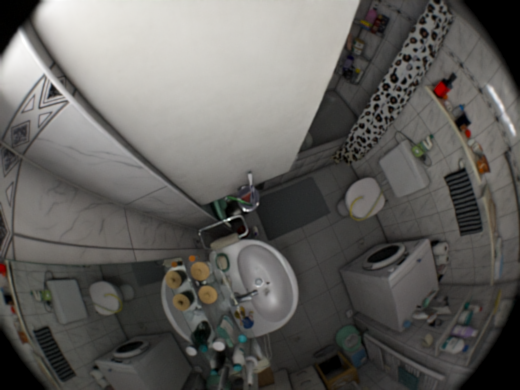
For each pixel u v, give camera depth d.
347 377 0.919
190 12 0.107
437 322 0.558
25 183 0.095
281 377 1.186
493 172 0.335
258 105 0.298
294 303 0.883
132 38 0.104
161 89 0.187
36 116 0.077
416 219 1.253
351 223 1.858
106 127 0.179
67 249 0.157
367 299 1.219
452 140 0.664
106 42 0.089
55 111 0.097
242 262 1.071
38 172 0.125
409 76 0.678
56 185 0.166
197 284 0.611
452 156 0.707
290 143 0.496
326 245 1.791
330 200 1.940
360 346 1.263
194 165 0.401
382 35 0.769
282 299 0.997
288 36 0.174
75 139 0.150
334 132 1.815
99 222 0.262
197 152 0.359
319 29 0.168
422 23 0.287
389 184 1.529
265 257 1.085
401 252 1.082
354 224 1.854
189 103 0.232
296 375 1.203
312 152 1.473
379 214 1.824
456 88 0.443
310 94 0.314
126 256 0.309
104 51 0.097
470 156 0.446
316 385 0.927
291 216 1.882
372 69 1.104
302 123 0.413
